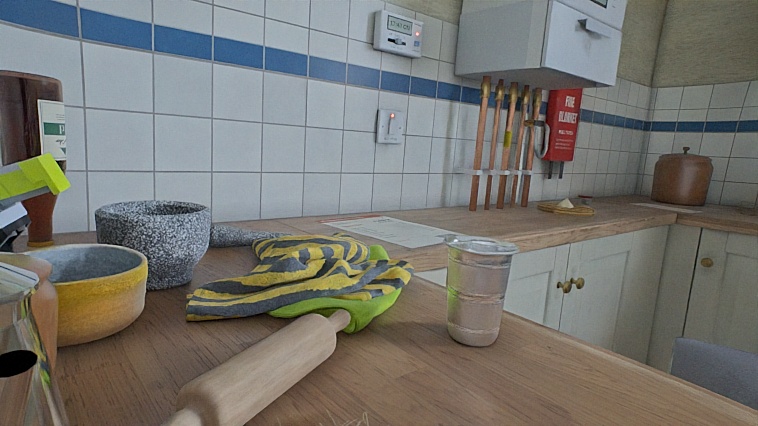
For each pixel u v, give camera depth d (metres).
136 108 0.816
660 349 1.774
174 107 0.856
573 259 1.263
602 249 1.375
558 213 1.428
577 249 1.269
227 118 0.923
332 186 1.117
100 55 0.769
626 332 1.623
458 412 0.335
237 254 0.716
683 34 2.168
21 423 0.090
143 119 0.826
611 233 1.325
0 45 0.697
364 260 0.627
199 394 0.272
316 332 0.368
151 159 0.845
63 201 0.769
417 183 1.310
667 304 1.747
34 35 0.716
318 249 0.544
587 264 1.342
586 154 1.937
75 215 0.783
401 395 0.351
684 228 1.692
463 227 1.083
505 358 0.425
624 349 1.638
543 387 0.378
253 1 0.920
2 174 0.370
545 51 1.109
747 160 2.009
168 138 0.858
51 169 0.381
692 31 2.143
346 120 1.112
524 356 0.432
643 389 0.387
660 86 2.242
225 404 0.272
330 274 0.516
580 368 0.416
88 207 0.793
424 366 0.399
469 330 0.439
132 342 0.408
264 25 0.942
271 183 1.009
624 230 1.382
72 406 0.315
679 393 0.387
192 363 0.378
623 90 2.062
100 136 0.787
